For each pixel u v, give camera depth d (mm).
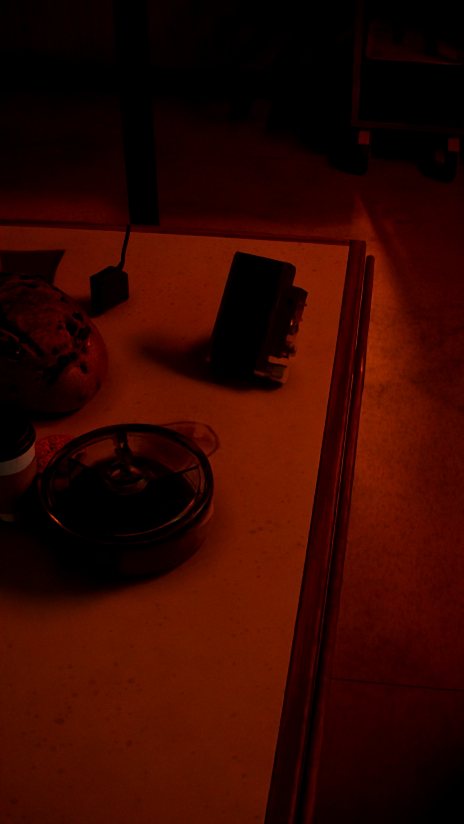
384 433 2259
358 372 1206
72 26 3636
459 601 1890
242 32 3562
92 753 813
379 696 1732
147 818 767
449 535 2020
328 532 1002
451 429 2266
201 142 3419
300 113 3601
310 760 813
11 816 767
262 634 907
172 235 1445
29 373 1106
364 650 1809
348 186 3158
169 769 802
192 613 926
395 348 2500
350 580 1936
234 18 3532
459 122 3112
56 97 3768
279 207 3055
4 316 1140
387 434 2256
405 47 3111
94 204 3091
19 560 977
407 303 2651
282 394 1166
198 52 3637
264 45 3582
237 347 1169
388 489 2124
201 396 1166
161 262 1389
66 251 1417
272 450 1094
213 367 1207
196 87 3728
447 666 1776
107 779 794
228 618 921
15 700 853
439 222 2980
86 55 3705
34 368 1105
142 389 1177
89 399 1137
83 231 1460
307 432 1116
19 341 1120
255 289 1166
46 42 3691
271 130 3488
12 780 793
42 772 799
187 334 1259
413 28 3258
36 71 3773
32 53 3728
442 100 3249
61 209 3072
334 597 946
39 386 1107
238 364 1168
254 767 802
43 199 3126
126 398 1165
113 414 1143
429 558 1974
